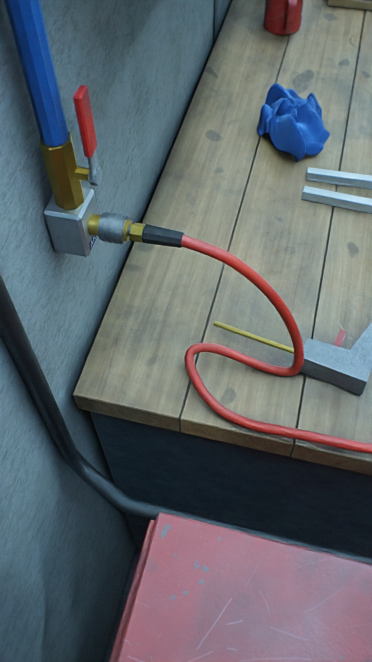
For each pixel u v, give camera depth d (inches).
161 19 33.35
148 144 35.78
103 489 30.70
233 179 38.17
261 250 34.80
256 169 38.66
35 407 26.48
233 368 30.43
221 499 38.87
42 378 24.29
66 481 33.02
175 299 32.93
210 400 28.74
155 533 21.88
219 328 31.81
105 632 52.68
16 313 20.76
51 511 31.48
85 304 30.35
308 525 38.80
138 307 32.67
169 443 33.33
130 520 48.75
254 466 32.98
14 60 18.95
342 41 46.75
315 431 28.42
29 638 31.97
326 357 29.13
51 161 21.18
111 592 51.79
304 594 20.62
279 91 40.01
